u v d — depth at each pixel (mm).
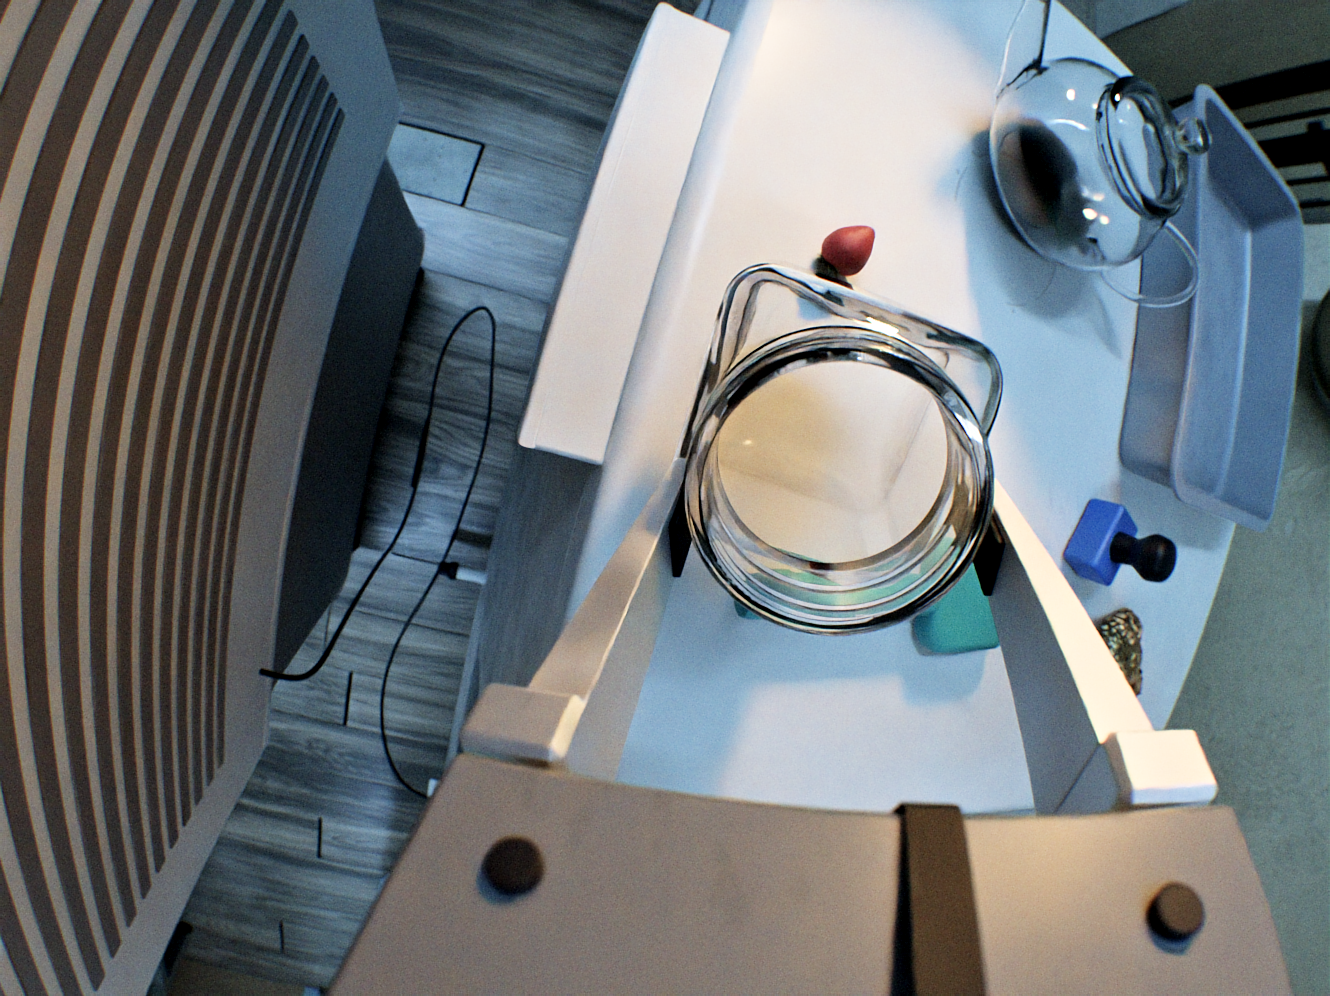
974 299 309
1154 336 333
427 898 51
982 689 371
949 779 382
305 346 419
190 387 247
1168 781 56
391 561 1087
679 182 270
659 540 128
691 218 263
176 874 292
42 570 151
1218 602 592
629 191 265
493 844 57
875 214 283
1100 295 337
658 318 270
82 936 167
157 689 264
